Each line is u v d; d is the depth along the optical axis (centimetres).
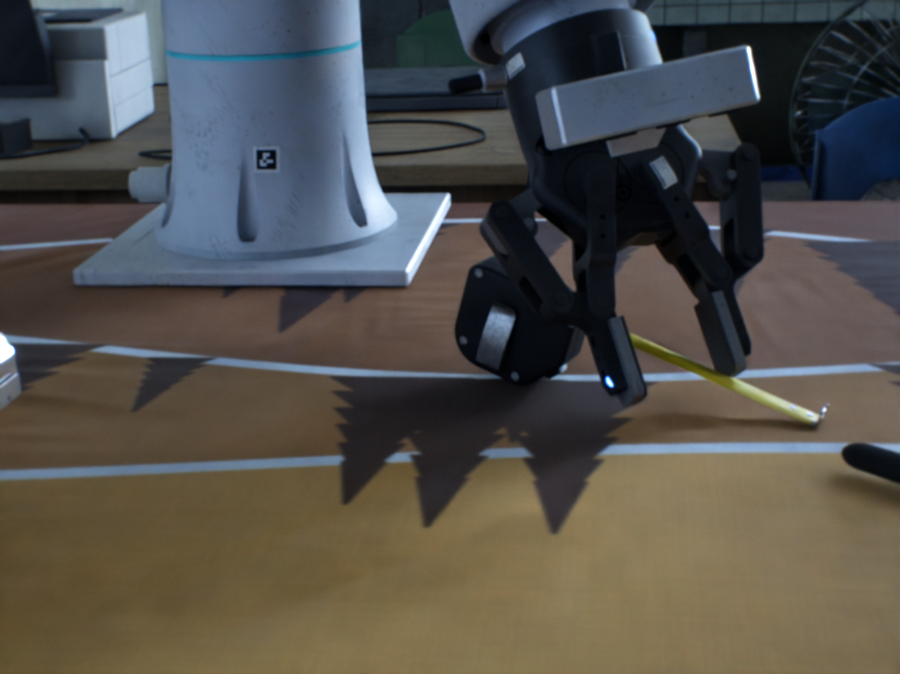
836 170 160.3
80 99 182.4
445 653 47.0
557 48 65.9
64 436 66.0
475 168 163.3
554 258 91.8
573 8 66.6
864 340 74.9
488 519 56.3
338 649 47.5
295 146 89.7
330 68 89.8
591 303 65.2
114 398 70.5
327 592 51.2
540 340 68.7
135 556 54.4
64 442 65.3
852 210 101.0
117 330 80.7
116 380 72.9
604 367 65.4
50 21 185.2
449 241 96.7
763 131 512.3
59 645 48.4
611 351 65.3
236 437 65.2
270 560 53.7
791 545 53.4
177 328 80.7
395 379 71.7
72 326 81.7
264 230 89.9
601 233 65.6
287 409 68.3
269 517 57.2
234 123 89.0
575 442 63.3
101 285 89.1
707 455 61.5
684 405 67.1
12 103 183.4
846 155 159.2
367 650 47.4
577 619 48.8
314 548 54.5
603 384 66.1
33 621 50.0
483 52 72.2
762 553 52.9
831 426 64.1
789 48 502.5
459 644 47.5
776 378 70.0
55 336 80.1
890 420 64.5
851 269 87.3
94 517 57.7
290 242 89.9
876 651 46.3
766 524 55.1
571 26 65.9
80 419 68.0
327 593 51.1
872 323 77.5
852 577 51.0
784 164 513.1
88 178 168.0
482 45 72.4
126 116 188.9
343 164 92.1
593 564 52.5
